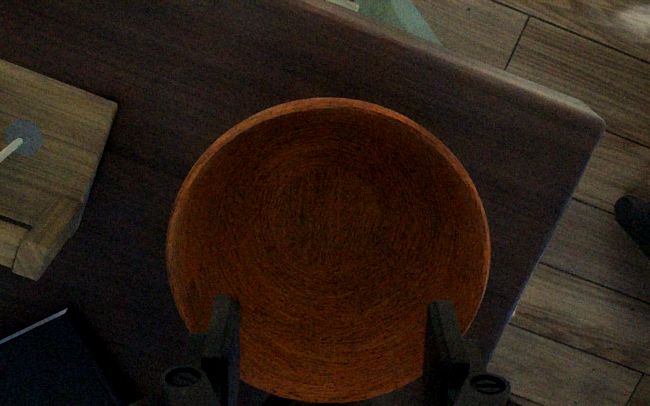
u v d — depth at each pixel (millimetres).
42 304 410
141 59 376
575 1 1271
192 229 360
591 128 382
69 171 378
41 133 373
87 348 405
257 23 371
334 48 373
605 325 1420
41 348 405
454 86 377
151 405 242
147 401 244
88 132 373
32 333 403
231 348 263
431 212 372
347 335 385
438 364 259
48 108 371
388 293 386
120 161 389
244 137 349
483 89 377
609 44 1288
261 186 378
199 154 388
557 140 383
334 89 378
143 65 377
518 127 382
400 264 385
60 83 375
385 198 382
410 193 375
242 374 359
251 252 385
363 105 326
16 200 383
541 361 1440
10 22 372
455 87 377
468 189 335
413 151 357
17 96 369
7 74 367
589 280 1397
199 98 381
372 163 375
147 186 393
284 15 370
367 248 391
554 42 1289
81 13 371
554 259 1388
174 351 416
